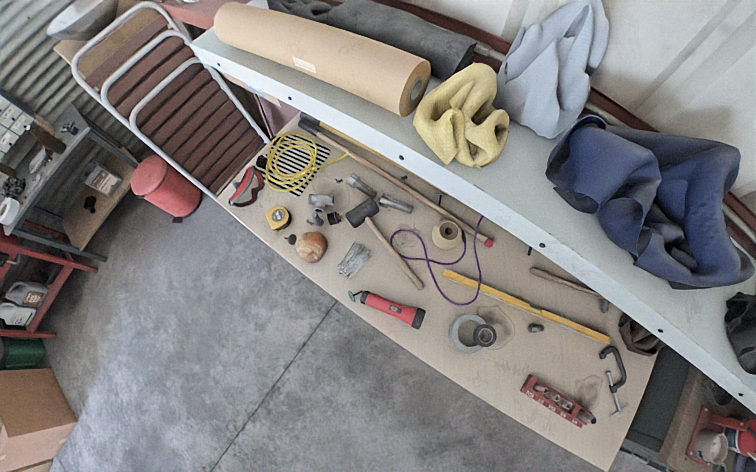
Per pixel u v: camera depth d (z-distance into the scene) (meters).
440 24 0.531
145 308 1.528
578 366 0.722
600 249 0.402
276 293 1.571
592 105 0.459
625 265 0.392
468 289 0.808
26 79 0.927
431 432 1.318
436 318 0.782
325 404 1.371
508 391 0.709
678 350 0.392
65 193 1.478
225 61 0.581
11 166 1.055
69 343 1.420
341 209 0.896
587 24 0.278
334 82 0.466
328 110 0.514
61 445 1.149
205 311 1.531
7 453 0.770
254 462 1.249
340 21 0.517
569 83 0.368
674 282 0.372
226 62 0.582
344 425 1.333
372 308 0.794
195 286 1.581
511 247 0.849
